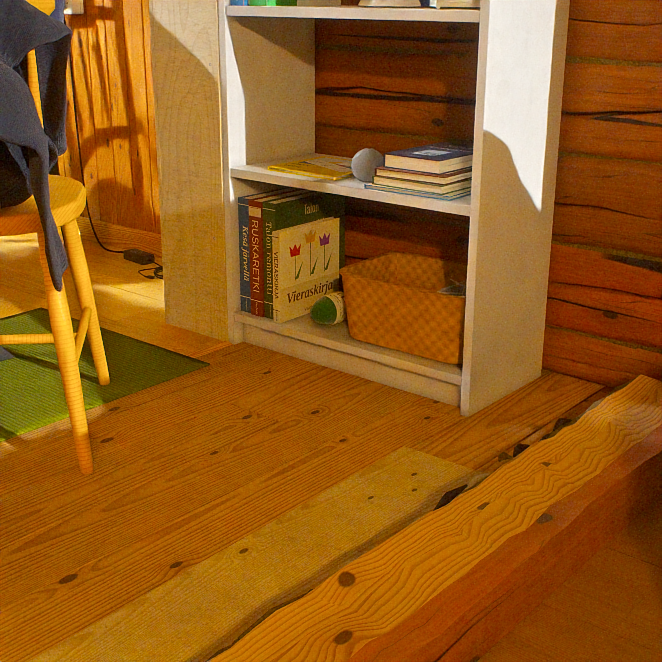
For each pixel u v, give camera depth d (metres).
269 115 2.297
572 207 2.066
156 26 2.270
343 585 1.235
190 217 2.355
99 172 3.228
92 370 2.192
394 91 2.276
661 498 1.662
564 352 2.155
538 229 2.033
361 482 1.665
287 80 2.319
